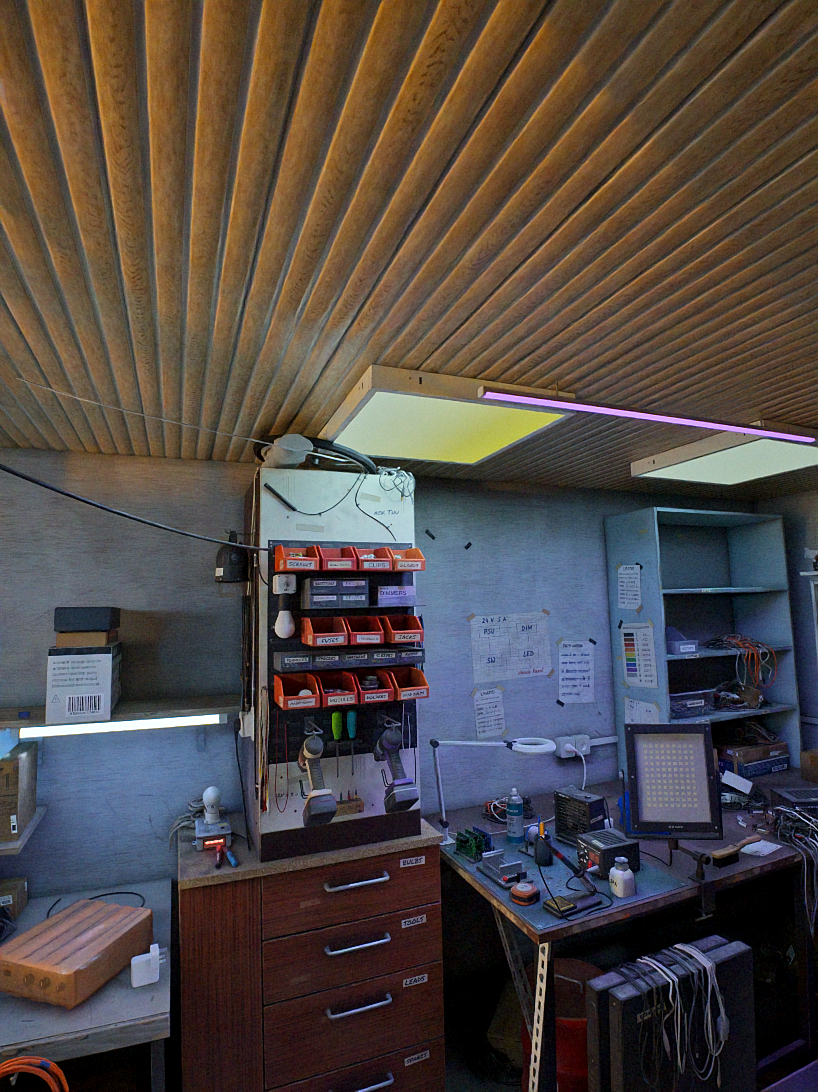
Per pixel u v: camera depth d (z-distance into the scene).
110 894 1.834
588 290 1.058
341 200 0.805
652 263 0.977
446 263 0.963
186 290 1.026
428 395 1.411
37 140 0.671
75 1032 1.197
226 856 1.687
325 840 1.717
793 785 2.523
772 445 1.919
